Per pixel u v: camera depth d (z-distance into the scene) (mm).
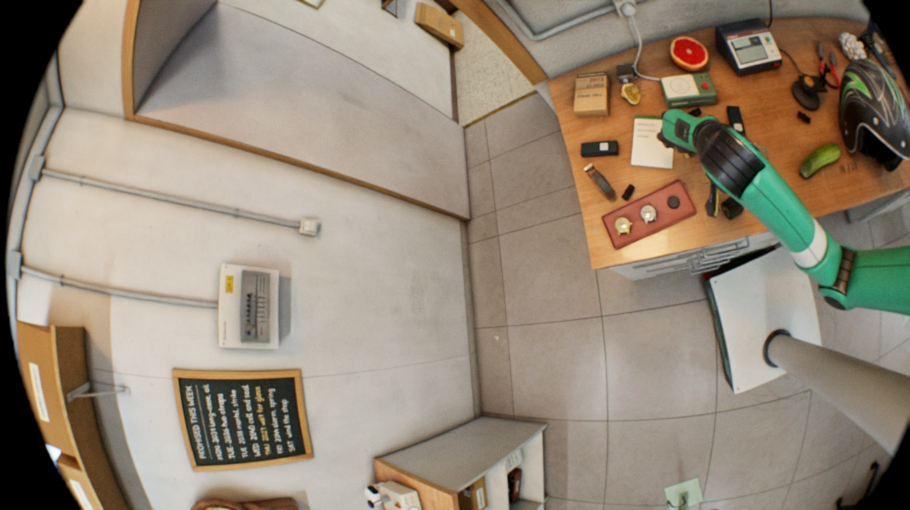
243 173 911
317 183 1208
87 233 310
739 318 770
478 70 2273
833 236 605
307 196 1157
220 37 710
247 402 749
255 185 955
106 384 286
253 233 929
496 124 2048
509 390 1680
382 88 1585
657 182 579
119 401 315
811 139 298
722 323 815
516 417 1616
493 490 1109
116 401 302
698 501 801
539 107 1827
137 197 514
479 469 1006
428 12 2227
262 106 946
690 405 1025
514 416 1625
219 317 708
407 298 1525
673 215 546
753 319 729
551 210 1687
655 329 1226
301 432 879
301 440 866
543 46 669
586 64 728
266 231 977
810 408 546
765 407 749
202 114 708
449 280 1826
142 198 534
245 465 634
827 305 606
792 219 215
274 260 989
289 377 920
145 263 538
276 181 1038
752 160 209
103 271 373
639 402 1198
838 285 187
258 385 808
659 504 941
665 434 1065
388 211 1538
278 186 1044
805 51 239
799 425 563
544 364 1571
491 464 1046
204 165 764
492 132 2061
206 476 491
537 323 1644
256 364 832
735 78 431
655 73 582
